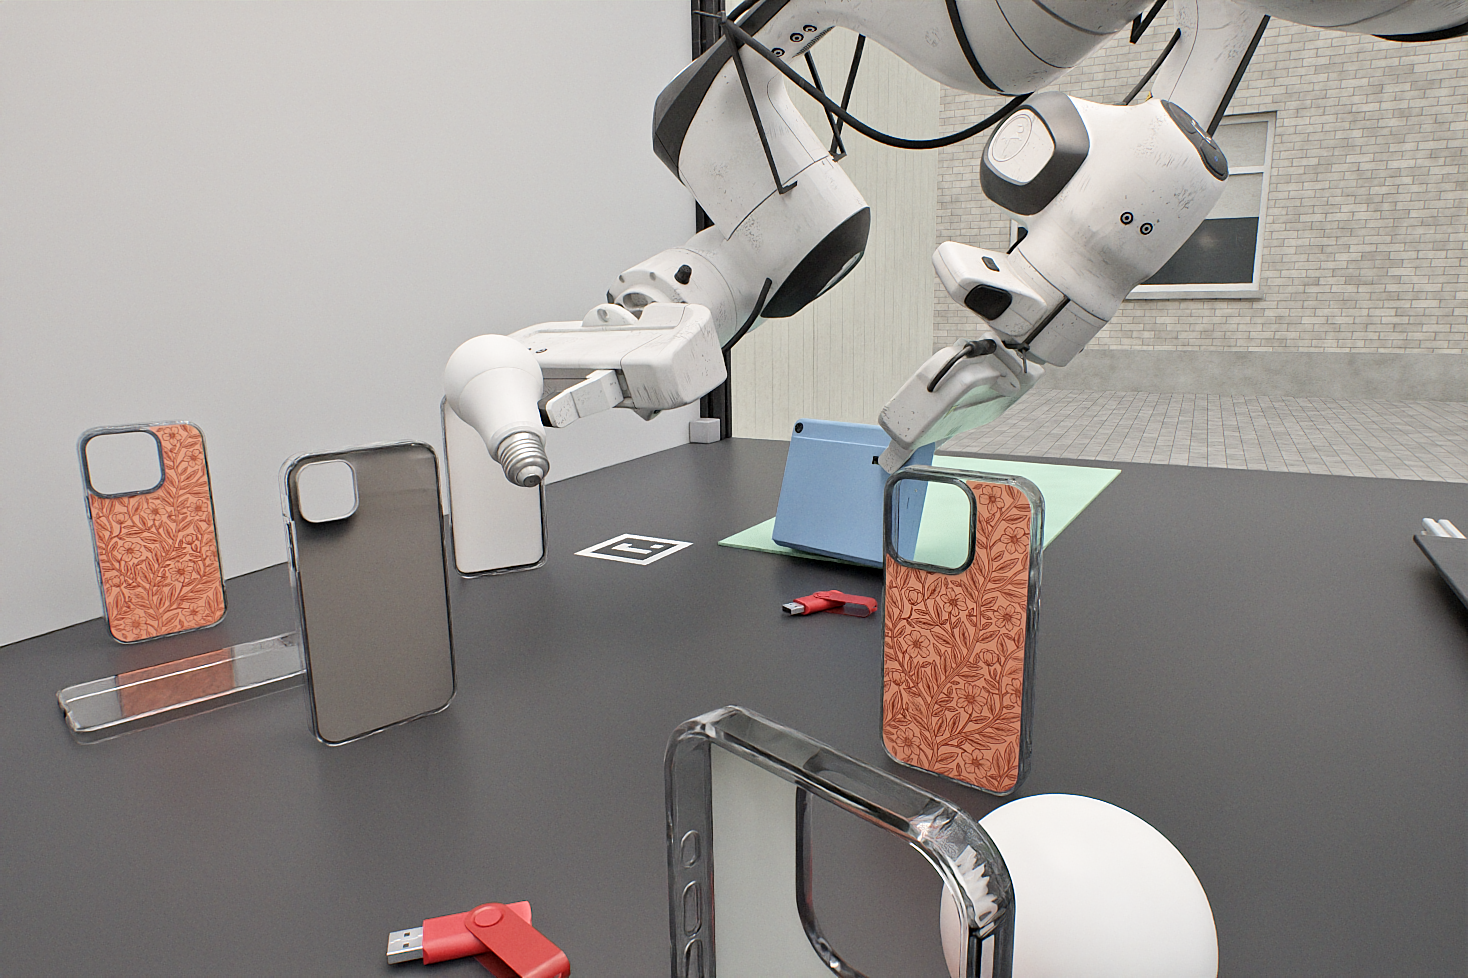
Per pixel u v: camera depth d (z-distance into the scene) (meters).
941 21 0.470
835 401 2.492
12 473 0.650
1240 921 0.352
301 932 0.354
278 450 0.836
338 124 0.865
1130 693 0.552
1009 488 0.411
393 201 0.930
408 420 0.971
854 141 2.465
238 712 0.544
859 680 0.576
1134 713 0.526
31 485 0.661
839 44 2.316
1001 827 0.213
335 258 0.874
